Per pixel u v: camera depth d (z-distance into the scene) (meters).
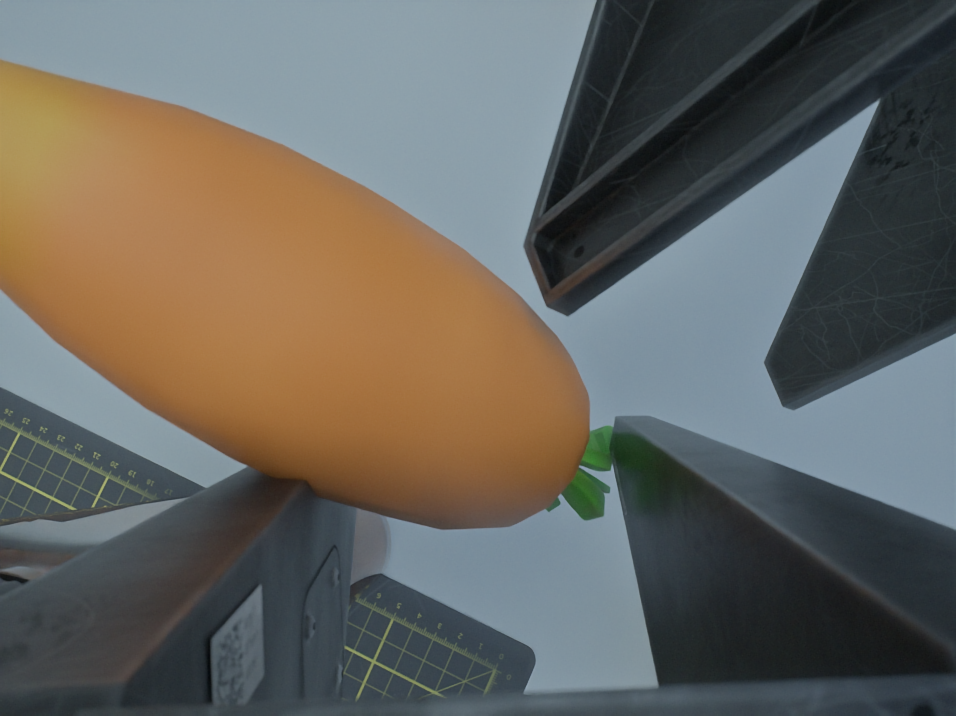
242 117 0.369
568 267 0.099
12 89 0.068
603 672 0.319
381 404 0.086
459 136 0.359
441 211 0.354
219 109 0.370
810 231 0.341
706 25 0.092
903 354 0.128
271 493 0.088
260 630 0.070
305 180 0.083
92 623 0.052
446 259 0.095
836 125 0.077
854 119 0.347
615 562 0.325
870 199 0.137
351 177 0.360
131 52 0.378
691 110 0.086
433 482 0.097
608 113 0.101
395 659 0.323
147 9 0.381
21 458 0.348
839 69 0.076
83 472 0.345
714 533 0.085
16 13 0.386
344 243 0.082
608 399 0.336
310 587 0.094
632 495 0.126
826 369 0.135
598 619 0.322
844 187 0.141
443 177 0.357
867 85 0.073
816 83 0.078
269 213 0.077
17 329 0.361
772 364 0.143
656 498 0.111
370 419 0.086
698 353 0.336
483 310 0.096
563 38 0.363
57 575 0.063
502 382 0.097
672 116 0.087
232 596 0.063
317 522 0.100
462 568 0.329
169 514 0.081
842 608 0.056
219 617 0.060
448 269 0.093
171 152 0.073
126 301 0.072
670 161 0.090
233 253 0.075
